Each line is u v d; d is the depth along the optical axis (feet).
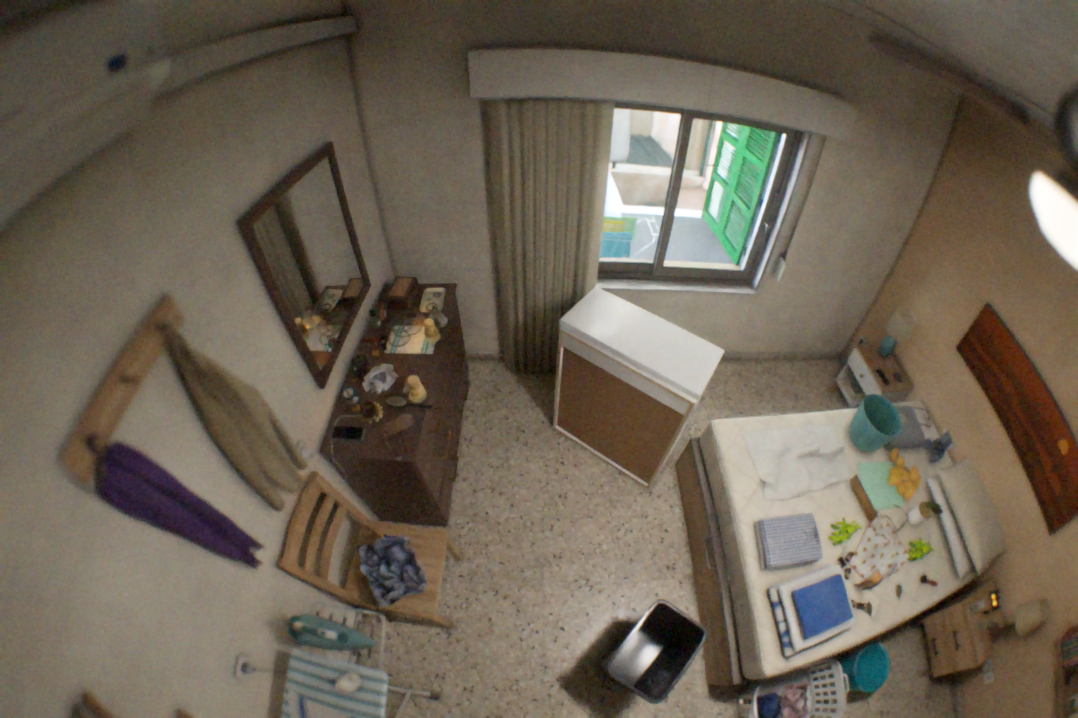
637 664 5.094
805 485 5.329
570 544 6.760
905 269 7.100
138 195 1.973
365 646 3.184
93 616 1.121
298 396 4.599
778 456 5.806
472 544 6.750
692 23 4.718
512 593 6.098
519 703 4.681
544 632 5.590
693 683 4.731
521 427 8.633
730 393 9.191
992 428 4.256
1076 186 0.510
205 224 2.829
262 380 3.843
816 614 3.565
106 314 1.776
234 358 3.363
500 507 7.302
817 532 4.619
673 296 8.579
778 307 8.694
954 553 3.709
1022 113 0.729
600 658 5.224
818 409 8.684
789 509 5.166
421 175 6.719
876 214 6.648
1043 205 0.741
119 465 1.702
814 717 3.592
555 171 6.266
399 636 5.416
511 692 4.820
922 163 5.566
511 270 7.684
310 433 4.847
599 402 7.076
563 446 8.287
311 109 4.377
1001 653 2.098
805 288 8.244
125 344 1.971
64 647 0.734
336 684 2.682
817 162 5.999
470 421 8.735
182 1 1.749
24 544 0.766
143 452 2.071
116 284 1.862
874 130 5.376
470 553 6.622
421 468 5.344
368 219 6.723
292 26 3.248
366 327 6.851
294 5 3.365
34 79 0.563
